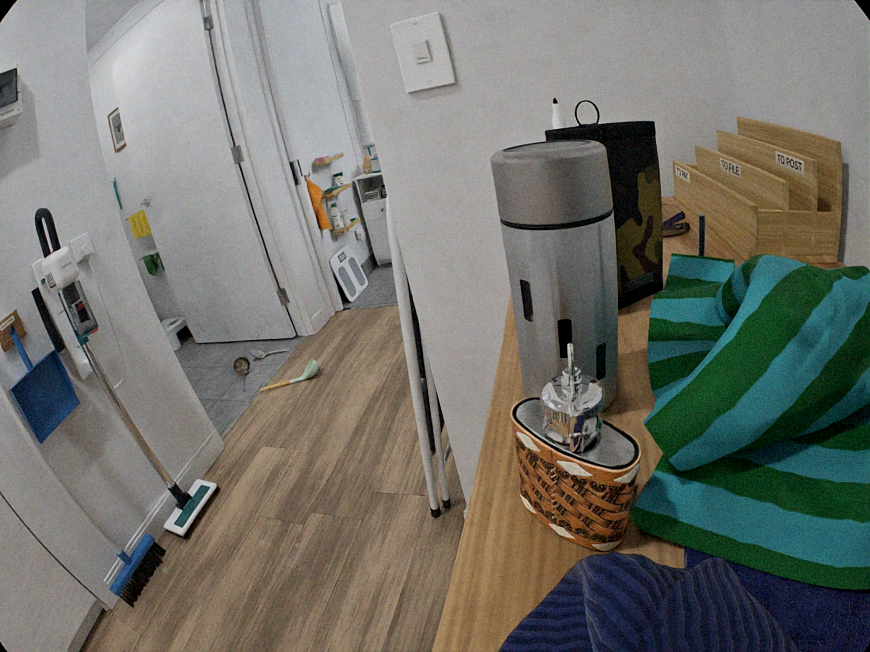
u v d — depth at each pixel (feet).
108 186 3.389
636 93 1.558
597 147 0.475
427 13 1.572
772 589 0.286
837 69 0.567
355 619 2.760
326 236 8.069
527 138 1.804
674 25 1.315
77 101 2.702
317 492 4.119
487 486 0.580
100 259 3.377
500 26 1.545
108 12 4.425
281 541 3.580
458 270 2.231
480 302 2.298
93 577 2.639
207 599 2.966
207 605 2.903
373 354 6.434
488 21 1.543
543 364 0.618
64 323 2.887
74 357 2.990
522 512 0.526
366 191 9.582
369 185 9.752
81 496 2.831
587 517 0.422
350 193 9.099
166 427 4.170
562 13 1.443
